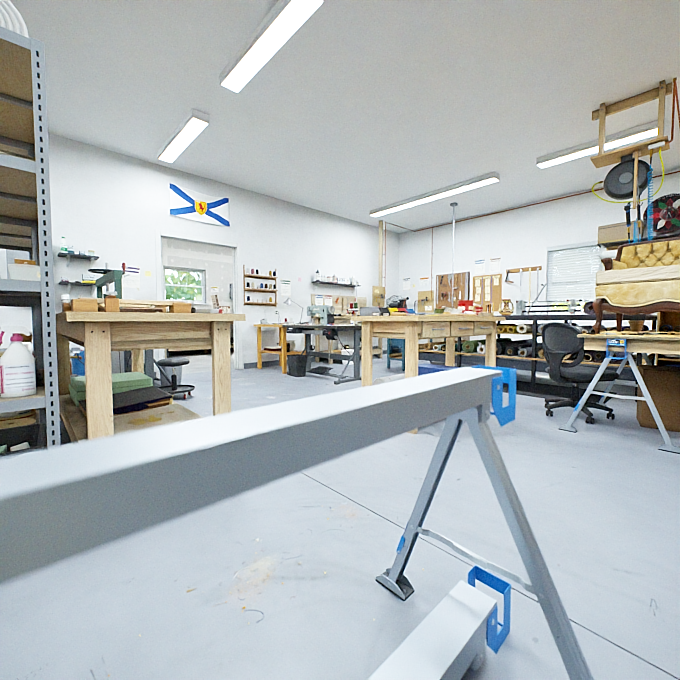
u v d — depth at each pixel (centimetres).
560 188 560.1
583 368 293.9
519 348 438.5
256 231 580.4
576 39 263.0
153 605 98.4
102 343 144.7
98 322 143.5
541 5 234.6
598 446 222.6
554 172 499.5
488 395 76.4
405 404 54.9
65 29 254.1
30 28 253.2
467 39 263.0
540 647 85.8
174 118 366.2
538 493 162.1
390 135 399.7
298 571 111.7
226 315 175.7
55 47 270.9
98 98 333.2
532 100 336.0
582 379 272.4
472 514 144.6
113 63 287.7
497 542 126.4
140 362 317.4
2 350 352.7
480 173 503.0
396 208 633.2
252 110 352.1
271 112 355.5
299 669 80.4
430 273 787.4
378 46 269.8
